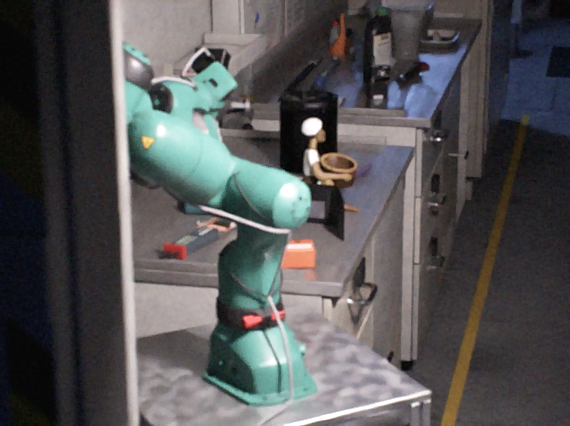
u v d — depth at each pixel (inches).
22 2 38.51
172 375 97.53
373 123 164.58
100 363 45.22
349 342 102.88
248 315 94.54
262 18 159.16
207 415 91.56
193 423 90.47
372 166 141.13
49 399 42.26
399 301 151.82
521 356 181.97
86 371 43.99
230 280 94.43
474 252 220.36
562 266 214.12
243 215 91.95
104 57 43.78
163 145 85.26
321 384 95.99
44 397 42.28
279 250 94.00
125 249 64.33
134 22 126.64
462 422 163.96
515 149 278.20
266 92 176.29
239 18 150.87
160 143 85.10
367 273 128.09
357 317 123.96
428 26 217.88
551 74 343.89
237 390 94.39
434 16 226.49
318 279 110.45
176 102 98.94
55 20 40.30
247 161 94.59
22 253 40.68
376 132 165.00
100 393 45.41
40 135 39.65
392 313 146.80
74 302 43.02
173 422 90.63
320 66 191.09
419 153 164.70
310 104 135.96
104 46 43.72
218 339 96.00
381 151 146.52
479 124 240.68
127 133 85.52
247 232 92.18
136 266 112.97
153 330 114.61
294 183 91.07
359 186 134.52
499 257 218.10
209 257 115.48
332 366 98.82
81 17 41.65
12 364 42.17
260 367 93.18
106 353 45.73
